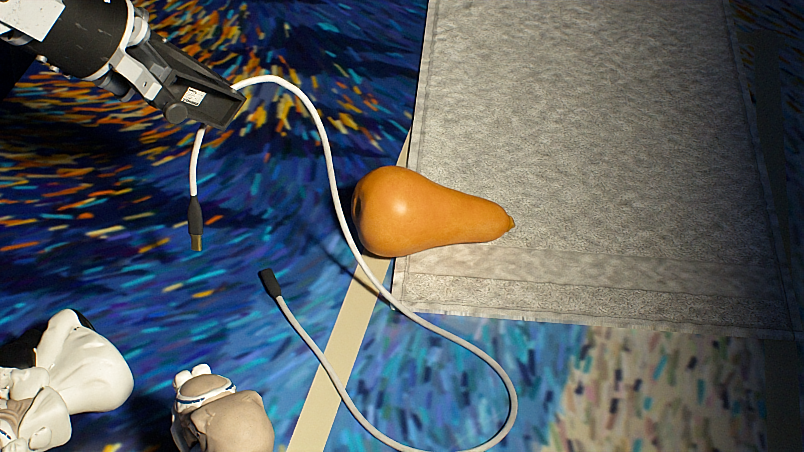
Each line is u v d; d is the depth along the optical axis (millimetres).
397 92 1250
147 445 904
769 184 1154
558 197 1128
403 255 1044
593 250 1076
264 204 1112
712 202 1131
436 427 927
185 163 1152
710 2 1398
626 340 1002
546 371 973
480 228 1054
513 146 1183
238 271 1045
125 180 1130
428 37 1322
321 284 1037
